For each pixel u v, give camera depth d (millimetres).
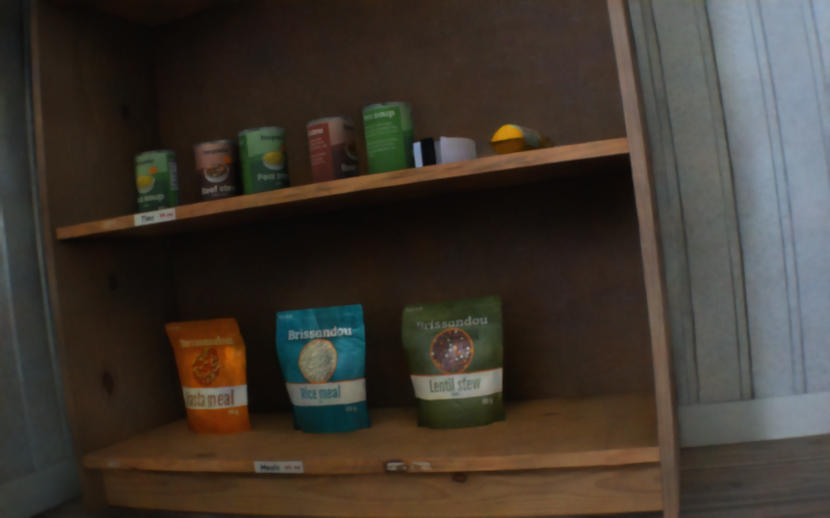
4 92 1231
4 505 1121
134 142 1393
